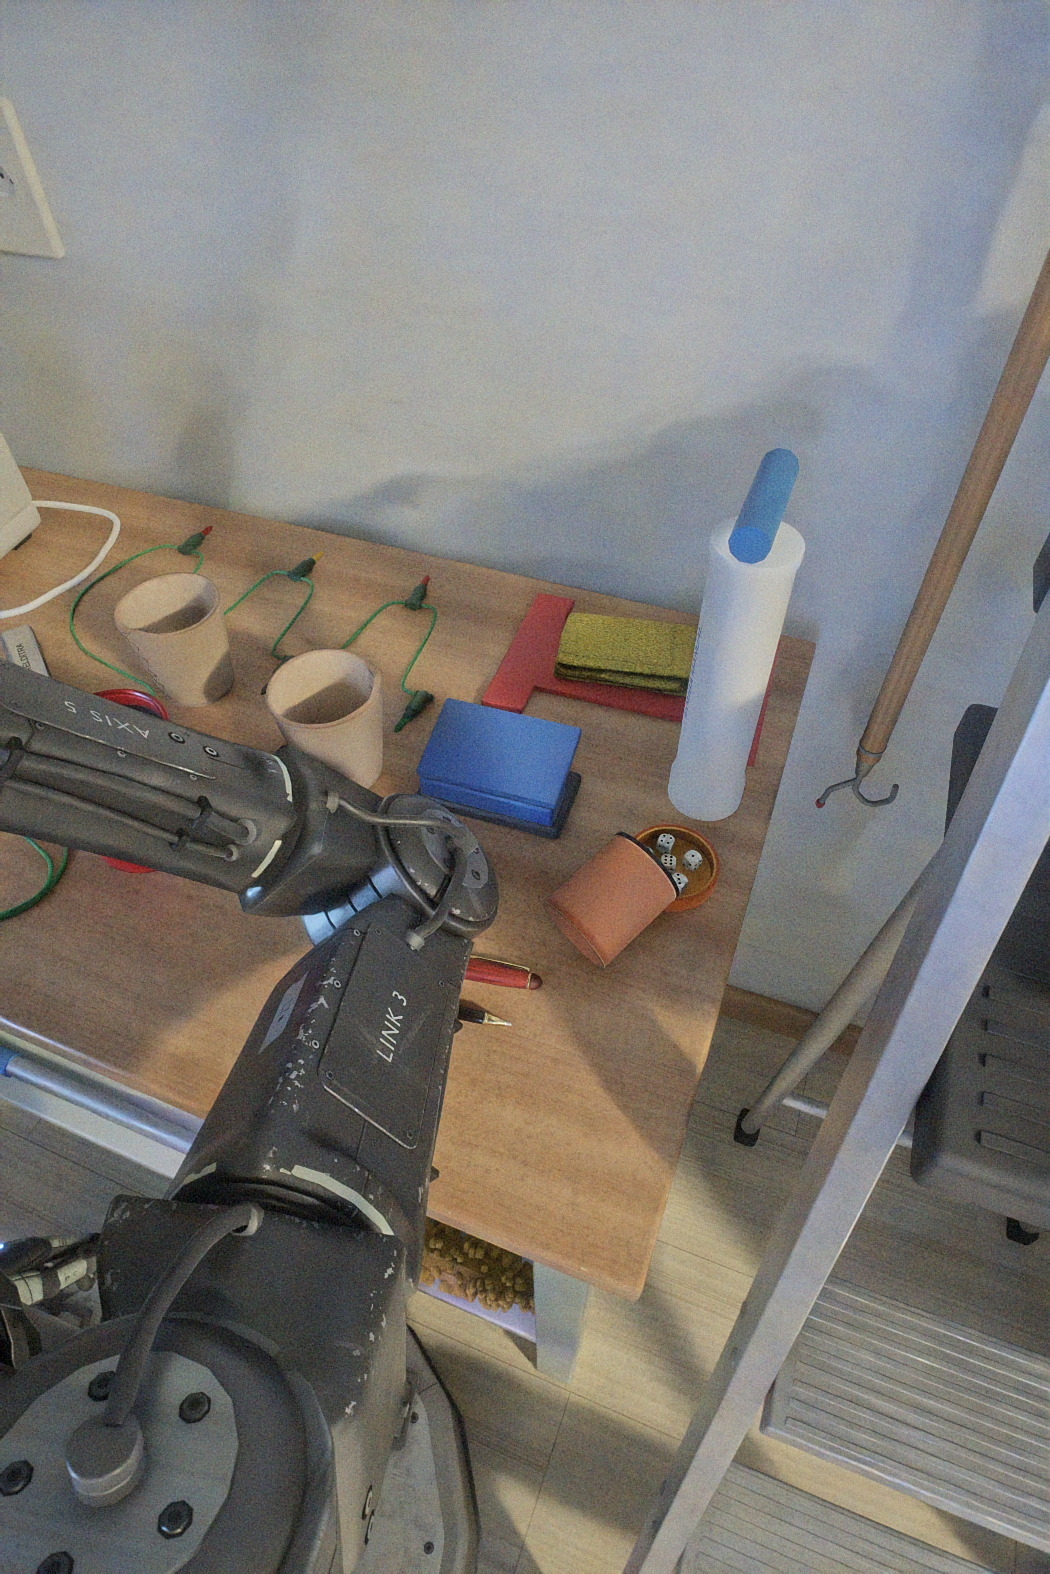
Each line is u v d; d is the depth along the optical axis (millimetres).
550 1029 523
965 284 555
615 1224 451
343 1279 250
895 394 618
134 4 611
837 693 825
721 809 619
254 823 393
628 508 765
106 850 365
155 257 754
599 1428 971
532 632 758
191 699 698
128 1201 270
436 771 610
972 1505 418
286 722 577
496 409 742
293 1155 286
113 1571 174
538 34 541
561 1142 479
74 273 796
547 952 558
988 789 292
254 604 797
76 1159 1168
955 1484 424
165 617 704
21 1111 1211
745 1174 1152
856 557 719
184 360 822
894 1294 1056
